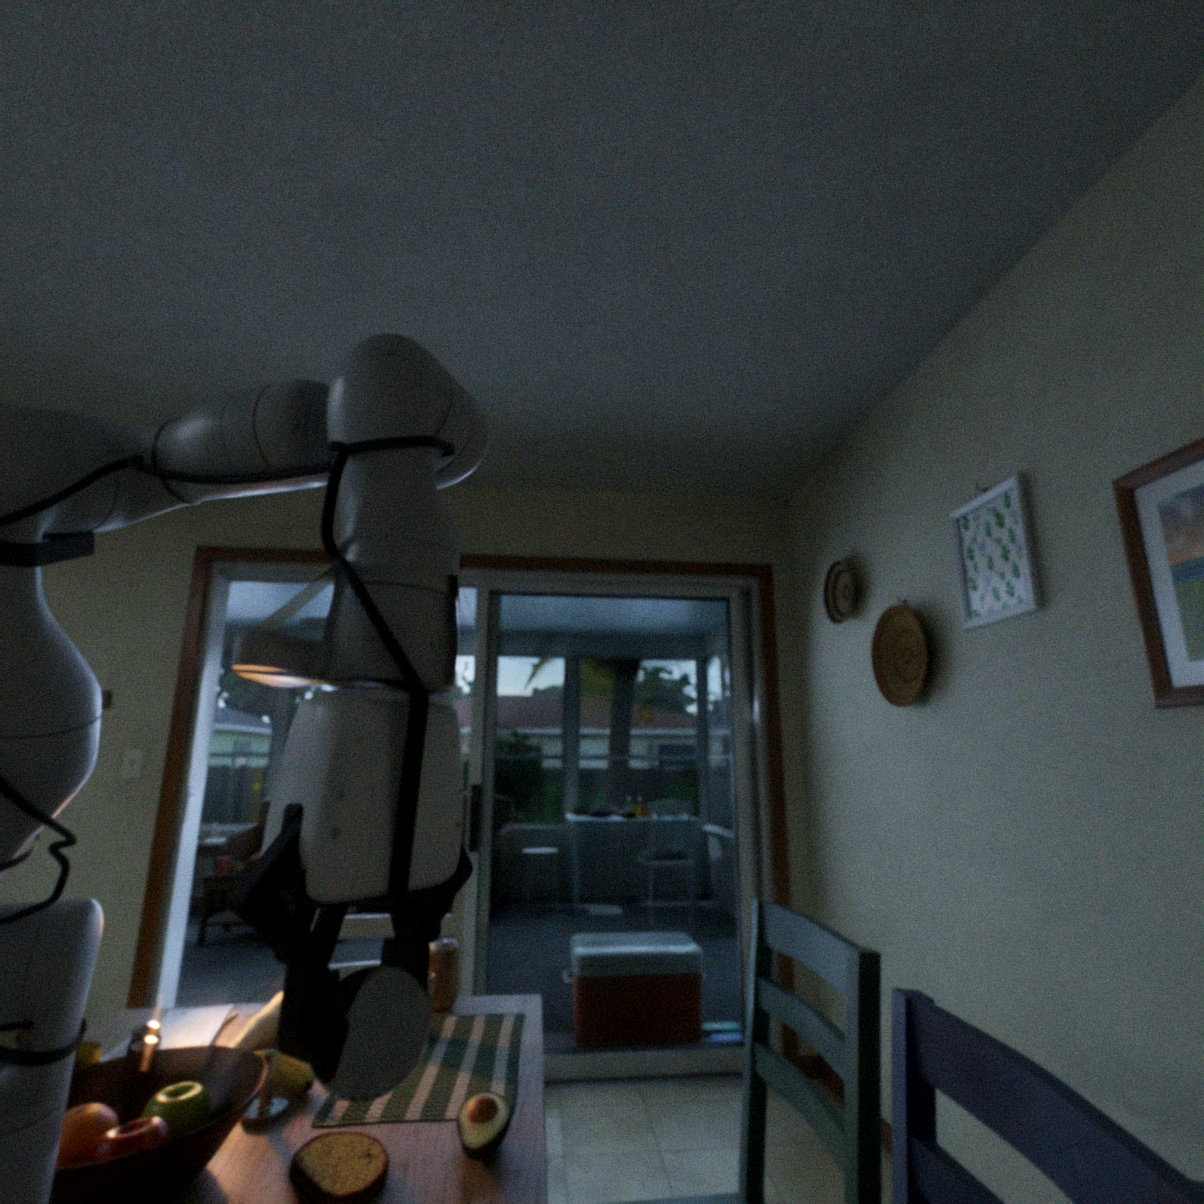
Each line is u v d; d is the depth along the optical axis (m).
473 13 1.144
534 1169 0.793
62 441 0.484
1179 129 1.295
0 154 1.423
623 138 1.366
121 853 2.608
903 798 2.160
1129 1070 1.344
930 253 1.674
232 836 5.340
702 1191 1.972
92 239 1.643
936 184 1.476
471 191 1.493
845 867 2.545
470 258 1.692
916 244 1.645
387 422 0.375
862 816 2.425
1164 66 1.242
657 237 1.623
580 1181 2.014
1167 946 1.267
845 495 2.630
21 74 1.260
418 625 0.364
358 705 0.343
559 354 2.093
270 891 0.308
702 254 1.677
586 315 1.909
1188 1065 1.229
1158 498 1.291
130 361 2.137
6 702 0.500
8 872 2.557
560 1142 2.213
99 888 2.574
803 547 3.036
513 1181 0.771
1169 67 1.244
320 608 5.583
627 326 1.957
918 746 2.084
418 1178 0.777
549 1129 2.290
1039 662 1.593
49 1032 0.553
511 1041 1.142
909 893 2.111
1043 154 1.409
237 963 4.137
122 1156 0.676
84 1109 0.786
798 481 3.037
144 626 2.802
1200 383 1.231
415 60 1.219
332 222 1.581
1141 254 1.360
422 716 0.357
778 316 1.911
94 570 2.832
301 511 2.978
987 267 1.722
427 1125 0.886
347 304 1.864
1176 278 1.285
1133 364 1.367
